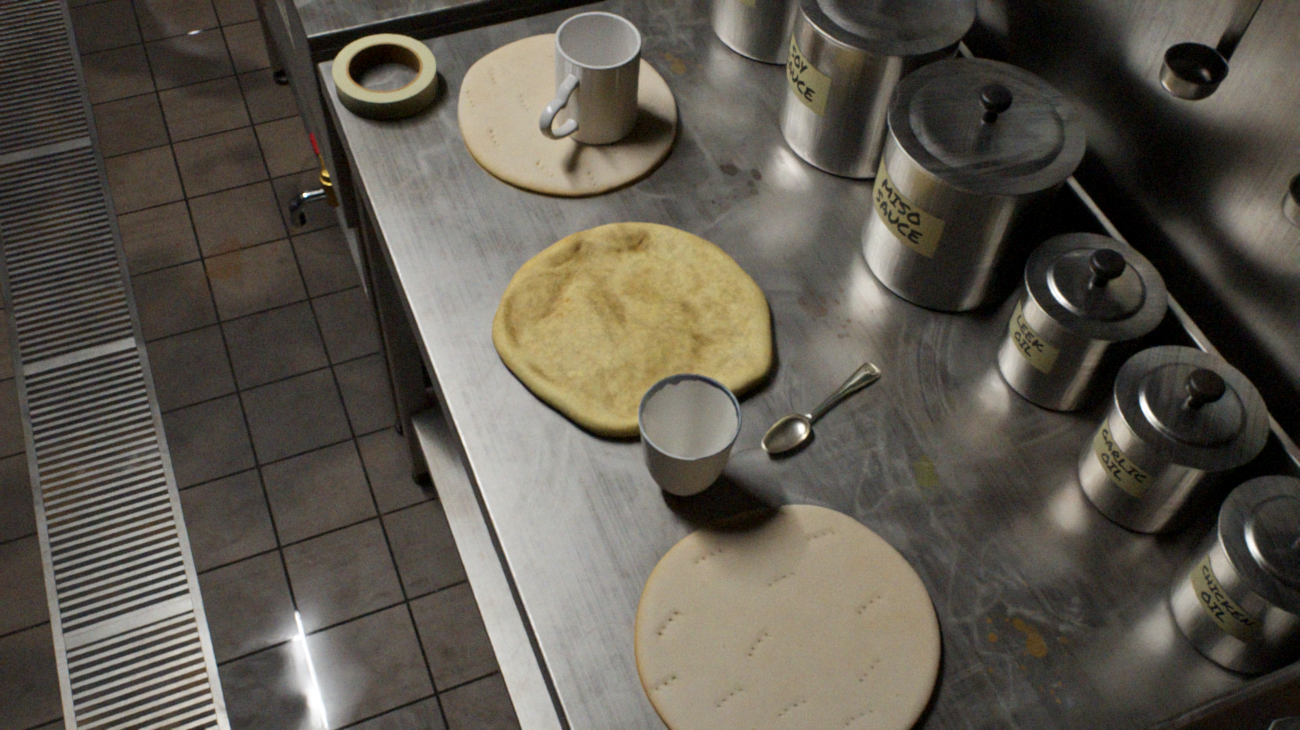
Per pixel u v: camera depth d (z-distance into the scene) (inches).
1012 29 47.98
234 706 67.91
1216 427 37.51
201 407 79.05
